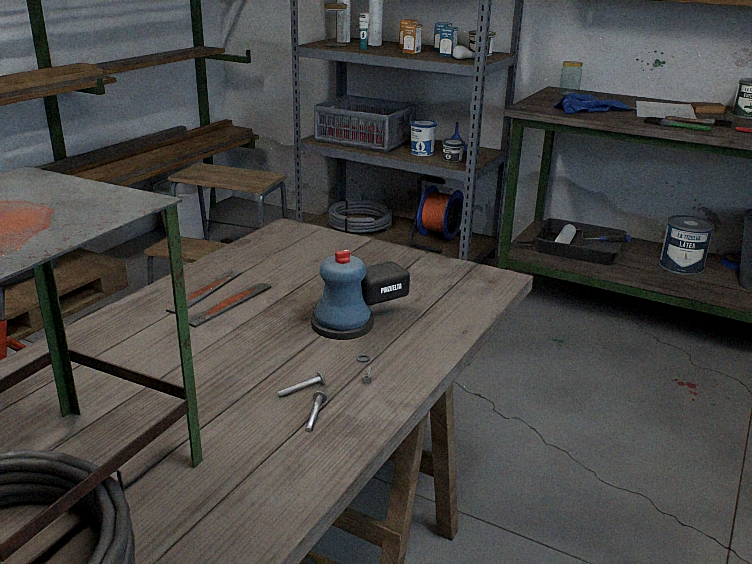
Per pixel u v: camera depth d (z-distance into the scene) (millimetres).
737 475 2206
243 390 1229
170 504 985
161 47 3634
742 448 2323
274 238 1831
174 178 3079
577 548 1931
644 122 2617
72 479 936
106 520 863
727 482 2177
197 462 1053
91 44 3272
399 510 1584
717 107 2777
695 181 3072
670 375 2699
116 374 1075
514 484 2150
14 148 3059
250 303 1512
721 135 2484
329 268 1357
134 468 1048
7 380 1039
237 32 3931
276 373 1278
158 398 1204
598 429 2396
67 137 3275
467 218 3188
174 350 1340
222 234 3842
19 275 1667
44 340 1363
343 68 3688
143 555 904
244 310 1484
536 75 3233
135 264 3482
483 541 1946
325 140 3471
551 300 3230
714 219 3090
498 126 3407
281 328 1421
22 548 910
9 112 3001
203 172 3148
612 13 2988
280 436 1121
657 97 3023
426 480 2158
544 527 1997
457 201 3423
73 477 932
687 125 2556
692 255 2863
